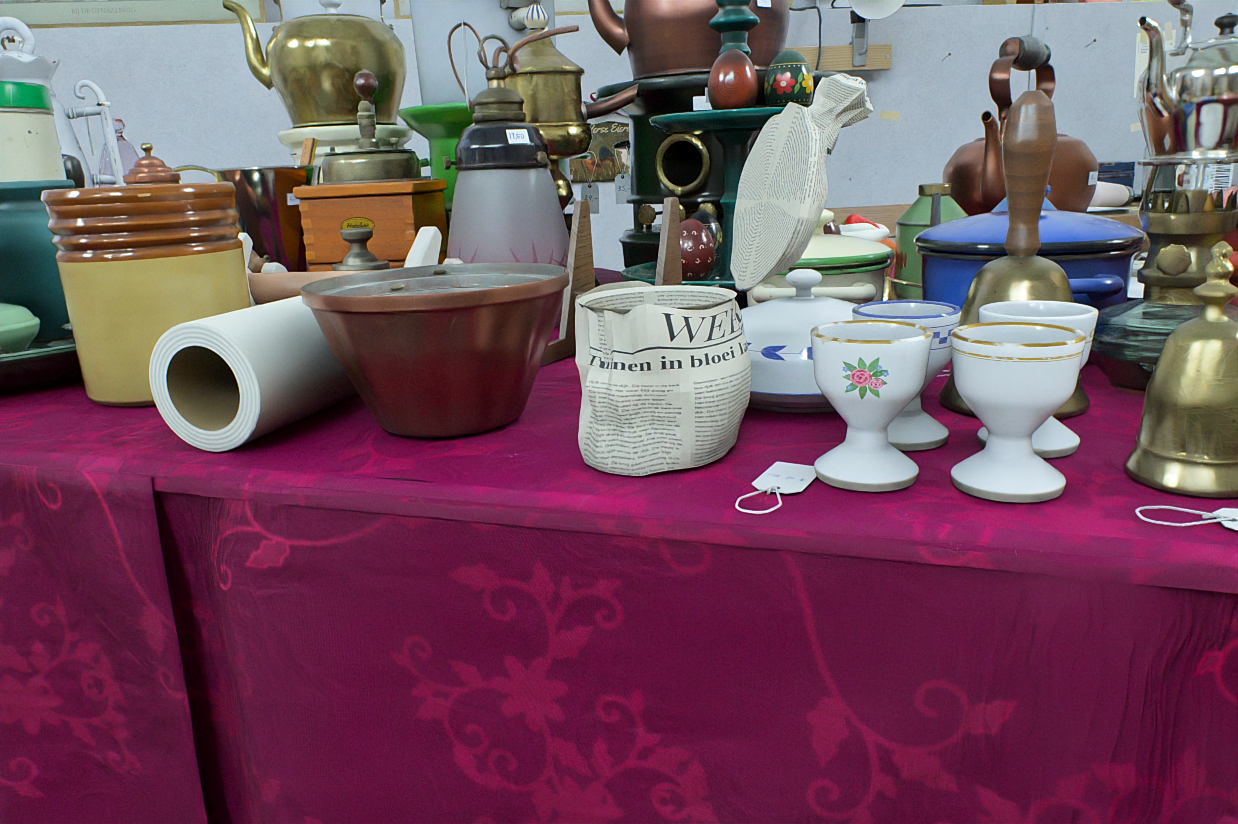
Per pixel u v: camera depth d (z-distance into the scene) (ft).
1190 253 1.485
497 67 2.507
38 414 1.868
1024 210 1.493
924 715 1.143
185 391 1.561
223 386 1.643
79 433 1.704
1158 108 2.711
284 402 1.543
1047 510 1.127
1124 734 1.053
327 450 1.521
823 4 7.170
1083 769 1.072
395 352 1.419
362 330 1.415
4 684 1.714
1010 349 1.091
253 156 6.441
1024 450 1.170
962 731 1.133
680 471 1.335
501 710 1.377
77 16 6.107
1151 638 1.030
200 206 1.856
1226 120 2.632
